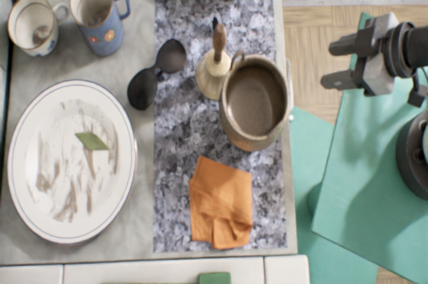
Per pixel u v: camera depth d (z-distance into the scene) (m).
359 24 0.876
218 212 0.656
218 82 0.683
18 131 0.660
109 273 0.647
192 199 0.672
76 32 0.731
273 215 0.675
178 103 0.709
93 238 0.637
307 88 1.631
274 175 0.688
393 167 0.814
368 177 0.808
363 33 0.587
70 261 0.652
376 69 0.569
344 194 0.800
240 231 0.654
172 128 0.700
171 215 0.670
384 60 0.568
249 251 0.663
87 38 0.670
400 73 0.558
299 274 0.656
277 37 0.741
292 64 1.650
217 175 0.667
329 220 0.789
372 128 0.829
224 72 0.667
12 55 0.739
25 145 0.659
